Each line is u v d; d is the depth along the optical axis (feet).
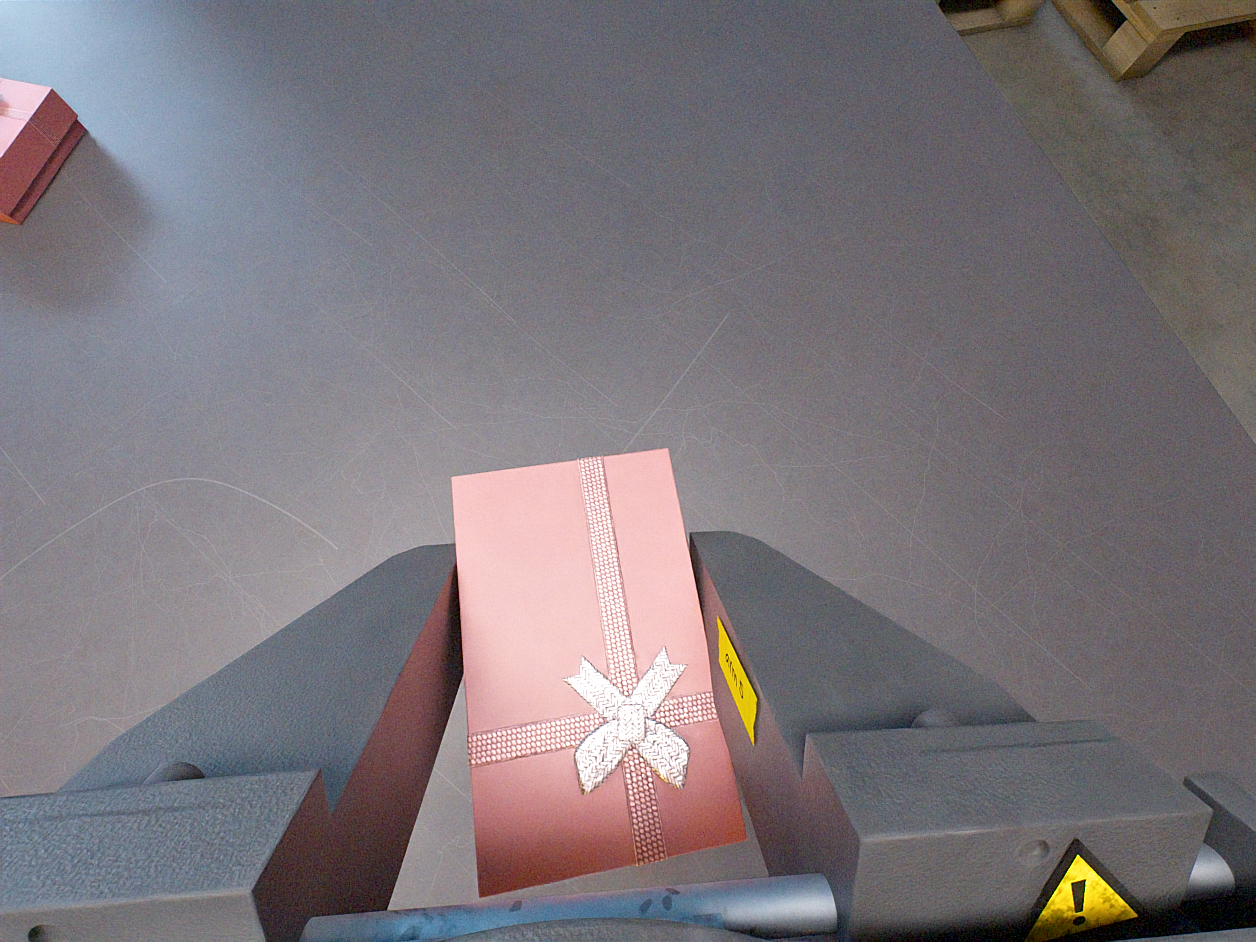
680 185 1.189
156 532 0.889
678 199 1.176
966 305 1.131
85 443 0.929
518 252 1.108
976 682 0.262
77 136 1.128
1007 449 1.029
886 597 0.925
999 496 0.997
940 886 0.171
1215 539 0.995
